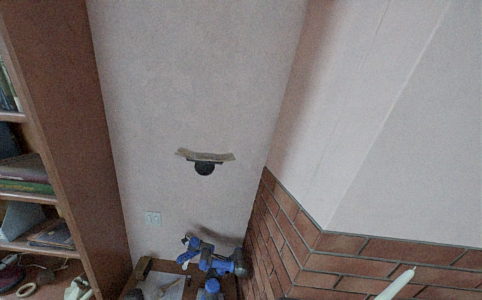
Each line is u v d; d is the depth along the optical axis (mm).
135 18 700
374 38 345
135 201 1140
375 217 402
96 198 890
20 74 489
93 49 756
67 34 623
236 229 1188
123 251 1266
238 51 725
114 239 1118
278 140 794
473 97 281
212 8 668
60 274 1197
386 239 429
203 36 711
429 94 283
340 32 449
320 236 439
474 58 258
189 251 1053
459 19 240
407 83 279
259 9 660
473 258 430
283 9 654
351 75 395
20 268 1164
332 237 434
